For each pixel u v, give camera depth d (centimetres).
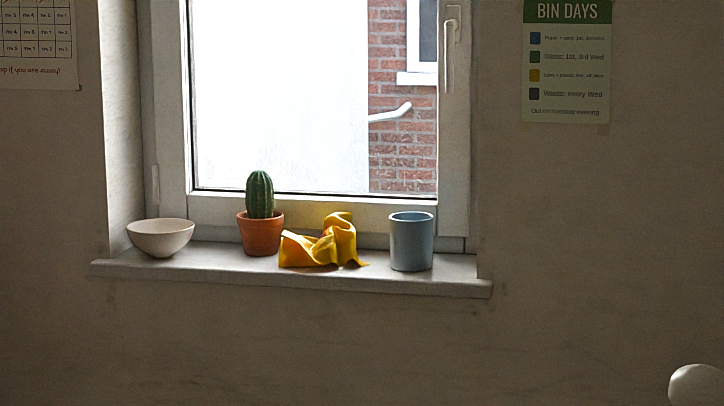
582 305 236.9
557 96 230.1
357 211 258.7
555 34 228.4
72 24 248.5
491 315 241.2
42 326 263.0
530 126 232.7
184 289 254.3
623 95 227.9
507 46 230.9
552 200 234.4
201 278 249.7
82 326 260.9
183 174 265.7
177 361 257.7
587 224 233.8
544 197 234.6
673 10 223.2
